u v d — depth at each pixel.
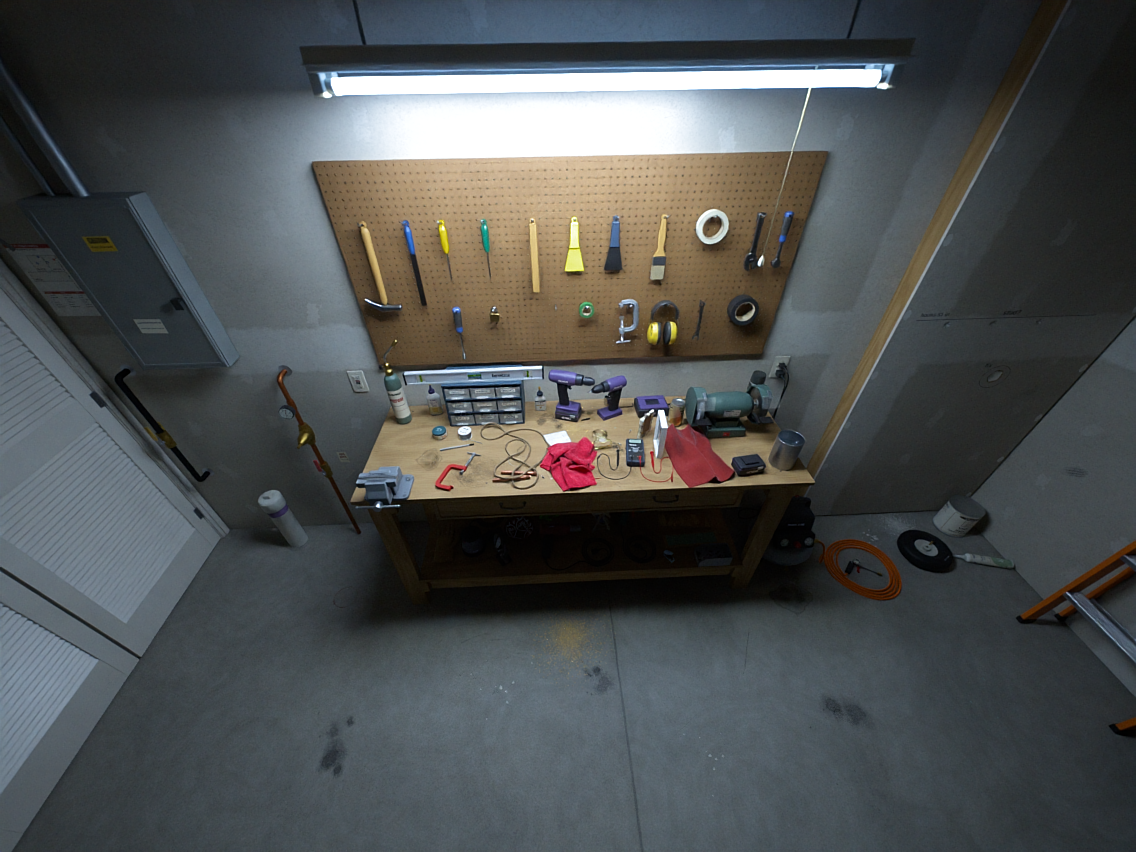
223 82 1.316
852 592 2.326
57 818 1.659
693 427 1.978
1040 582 2.295
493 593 2.344
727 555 2.180
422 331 1.854
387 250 1.631
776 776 1.733
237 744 1.834
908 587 2.344
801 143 1.489
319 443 2.270
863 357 2.060
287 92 1.339
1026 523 2.352
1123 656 1.799
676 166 1.499
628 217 1.595
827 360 2.077
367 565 2.484
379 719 1.899
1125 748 1.790
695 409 1.829
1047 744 1.803
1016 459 2.390
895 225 1.682
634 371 2.067
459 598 2.324
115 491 2.020
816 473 2.463
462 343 1.848
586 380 1.871
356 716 1.908
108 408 1.987
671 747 1.810
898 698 1.939
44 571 1.714
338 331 1.864
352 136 1.419
